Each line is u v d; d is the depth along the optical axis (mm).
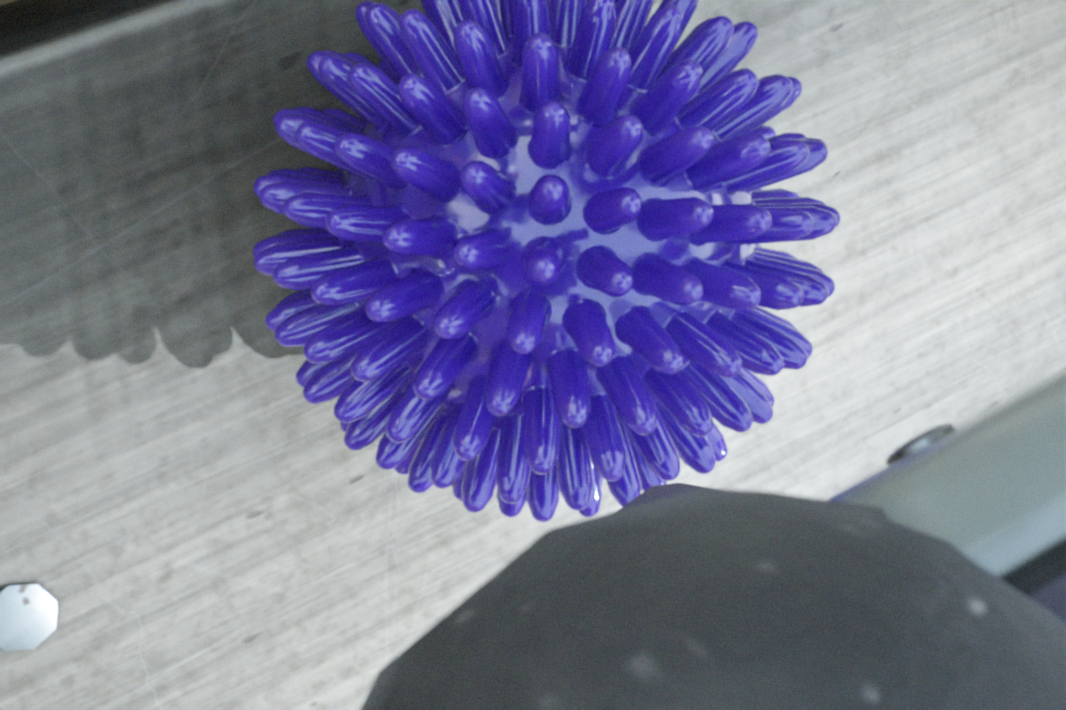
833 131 285
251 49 243
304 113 226
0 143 233
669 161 203
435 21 219
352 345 214
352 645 274
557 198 195
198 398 253
